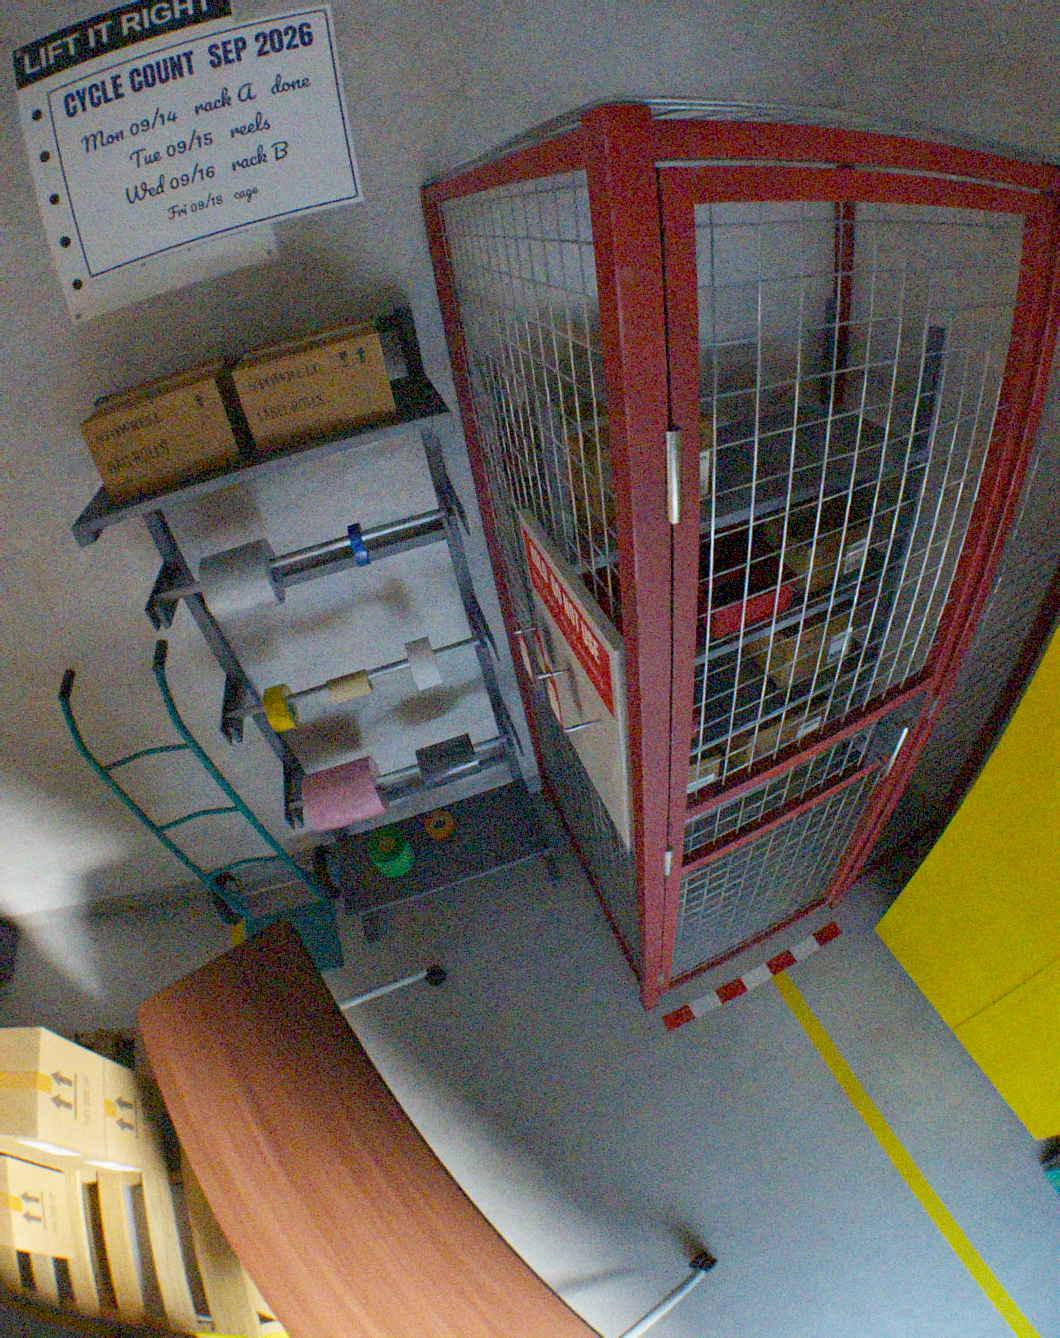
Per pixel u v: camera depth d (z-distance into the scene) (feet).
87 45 2.167
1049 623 3.817
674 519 1.733
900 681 3.108
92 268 2.887
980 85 2.947
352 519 4.497
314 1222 1.826
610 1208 3.117
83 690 4.187
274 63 2.737
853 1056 3.920
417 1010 4.814
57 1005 4.316
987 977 3.316
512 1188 3.318
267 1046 2.758
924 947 4.071
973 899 3.452
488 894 5.914
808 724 6.277
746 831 3.232
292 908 5.768
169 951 5.193
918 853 5.529
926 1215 2.453
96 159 2.571
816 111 1.299
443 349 4.132
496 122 3.454
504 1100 4.032
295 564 4.485
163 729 4.687
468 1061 4.365
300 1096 2.499
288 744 5.307
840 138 1.351
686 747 2.432
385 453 4.348
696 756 5.723
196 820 5.332
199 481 2.836
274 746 5.007
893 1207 2.621
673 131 1.209
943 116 3.362
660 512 1.730
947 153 1.486
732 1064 4.107
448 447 4.519
